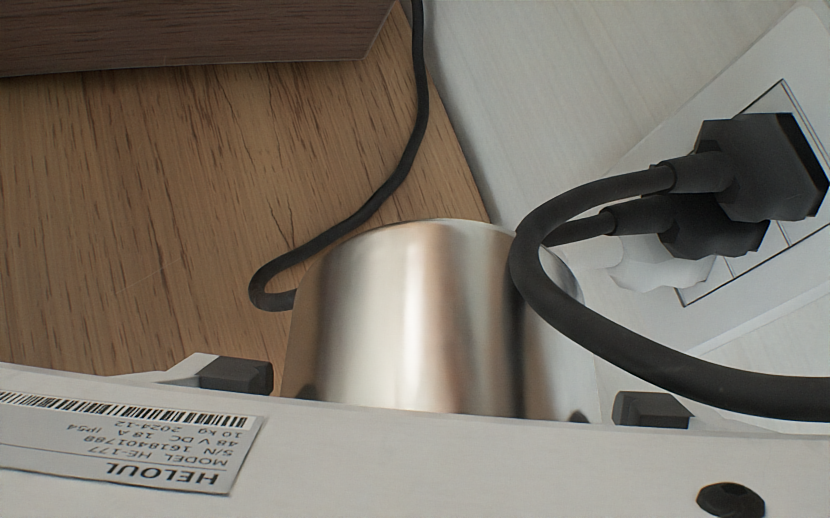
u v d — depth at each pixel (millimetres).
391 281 127
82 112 280
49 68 261
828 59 181
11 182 255
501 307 124
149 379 105
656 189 167
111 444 58
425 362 115
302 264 291
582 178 299
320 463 59
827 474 61
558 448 66
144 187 277
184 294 265
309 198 306
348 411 73
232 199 291
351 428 68
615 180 160
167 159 287
